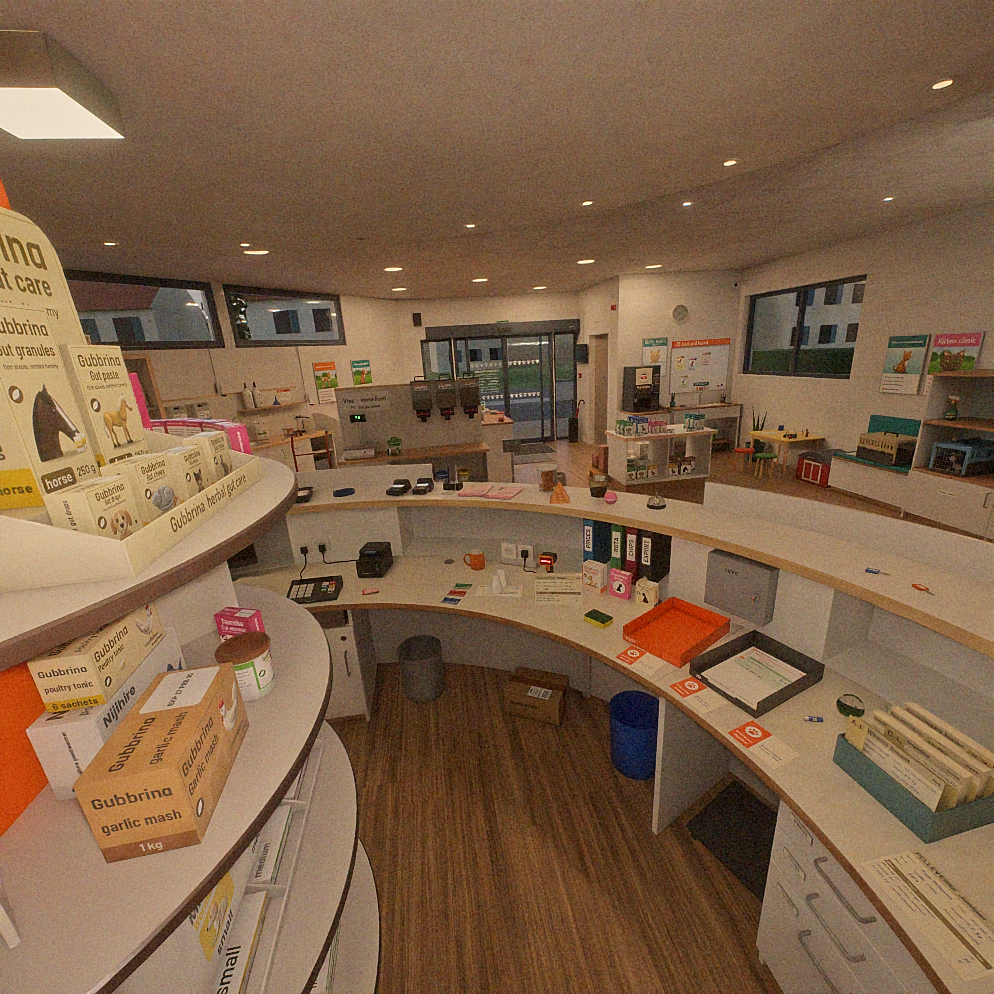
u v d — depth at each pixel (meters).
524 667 2.674
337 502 2.642
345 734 2.474
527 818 1.970
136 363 5.045
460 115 1.218
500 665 2.897
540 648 2.737
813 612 1.655
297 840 0.807
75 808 0.553
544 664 2.760
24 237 0.564
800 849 1.212
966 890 0.971
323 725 1.064
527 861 1.804
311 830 0.827
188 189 1.600
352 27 0.872
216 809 0.541
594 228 4.351
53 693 0.550
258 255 4.587
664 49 0.996
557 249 5.173
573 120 1.283
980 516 4.137
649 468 6.073
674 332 7.661
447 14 0.854
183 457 0.571
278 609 0.976
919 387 5.043
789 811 1.238
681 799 1.917
